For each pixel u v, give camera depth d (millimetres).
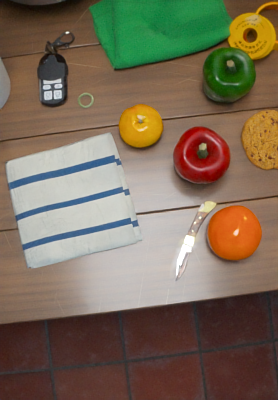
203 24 994
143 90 992
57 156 970
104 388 1635
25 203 953
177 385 1634
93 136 980
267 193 960
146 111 936
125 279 940
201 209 947
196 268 942
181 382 1635
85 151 971
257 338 1653
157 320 1666
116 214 951
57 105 983
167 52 979
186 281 938
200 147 875
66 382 1639
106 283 939
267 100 987
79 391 1634
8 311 933
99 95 991
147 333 1660
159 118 943
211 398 1626
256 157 957
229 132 978
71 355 1652
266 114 968
